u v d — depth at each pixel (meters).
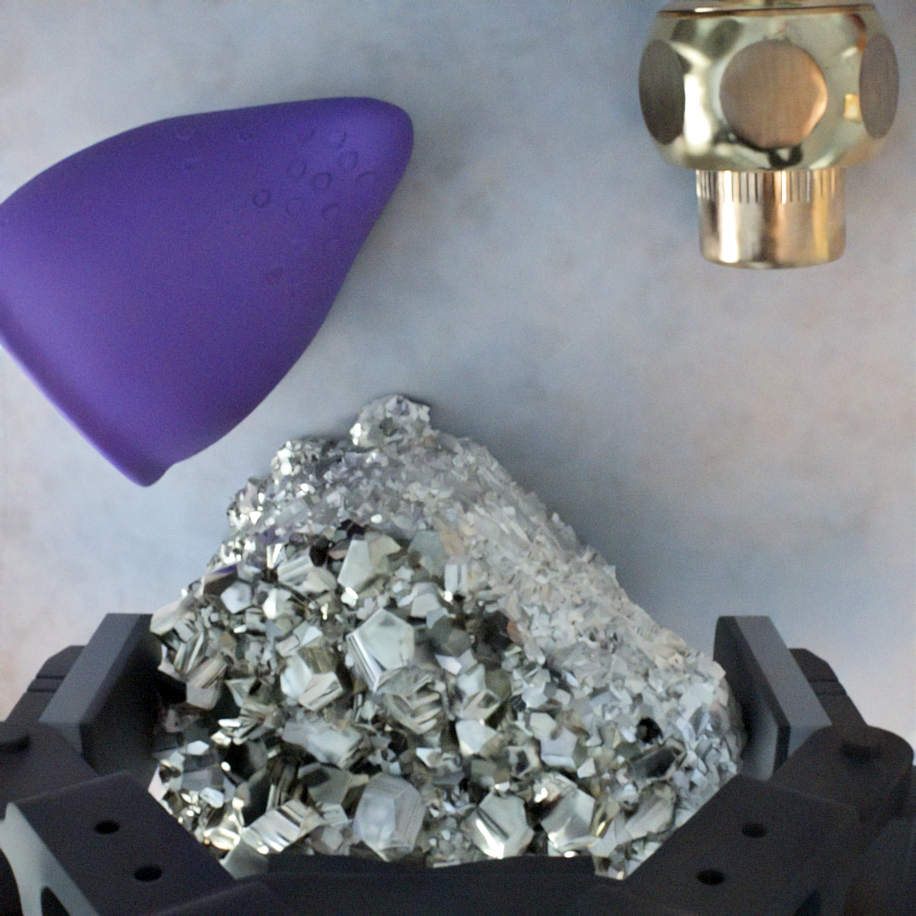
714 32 0.143
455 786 0.161
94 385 0.160
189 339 0.160
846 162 0.148
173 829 0.114
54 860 0.109
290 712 0.164
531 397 0.194
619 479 0.196
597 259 0.184
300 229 0.161
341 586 0.159
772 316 0.182
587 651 0.155
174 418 0.166
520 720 0.156
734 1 0.143
